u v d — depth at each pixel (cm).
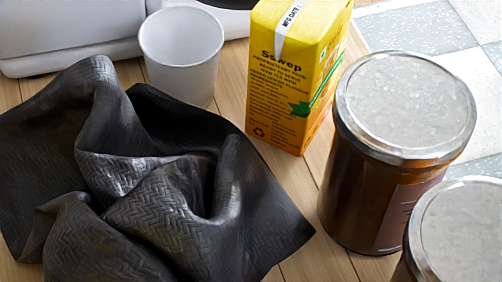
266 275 40.3
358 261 41.0
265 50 39.5
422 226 30.4
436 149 32.8
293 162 45.0
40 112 39.6
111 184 37.0
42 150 41.6
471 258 29.6
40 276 39.7
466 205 31.1
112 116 38.6
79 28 44.7
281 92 41.4
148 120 44.1
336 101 34.5
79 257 33.8
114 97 38.6
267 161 44.9
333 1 38.6
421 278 29.3
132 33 46.3
